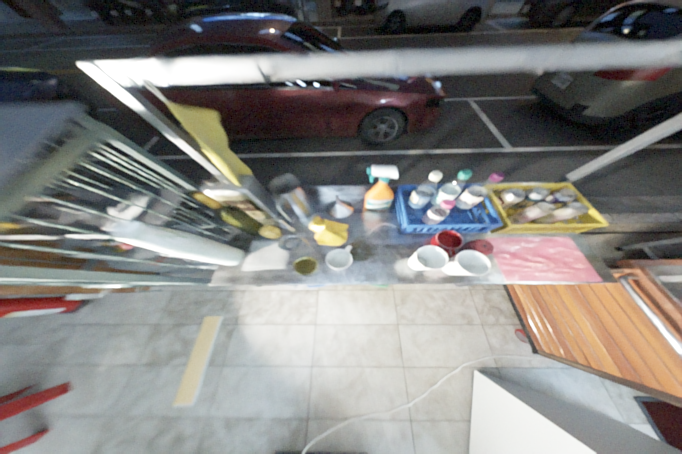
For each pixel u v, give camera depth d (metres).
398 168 2.431
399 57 0.314
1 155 0.337
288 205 0.607
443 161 2.484
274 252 0.649
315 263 0.534
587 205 0.619
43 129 0.368
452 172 2.360
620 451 0.611
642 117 2.383
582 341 0.821
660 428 0.963
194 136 0.415
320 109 2.193
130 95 0.372
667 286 0.607
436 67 0.329
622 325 0.697
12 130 0.369
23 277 0.342
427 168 2.415
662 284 0.611
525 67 0.329
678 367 0.578
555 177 2.259
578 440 0.598
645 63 0.324
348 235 0.681
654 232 1.577
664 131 0.463
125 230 0.353
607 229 1.628
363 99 2.097
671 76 1.911
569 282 0.570
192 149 0.515
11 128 0.372
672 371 0.589
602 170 2.303
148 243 0.371
